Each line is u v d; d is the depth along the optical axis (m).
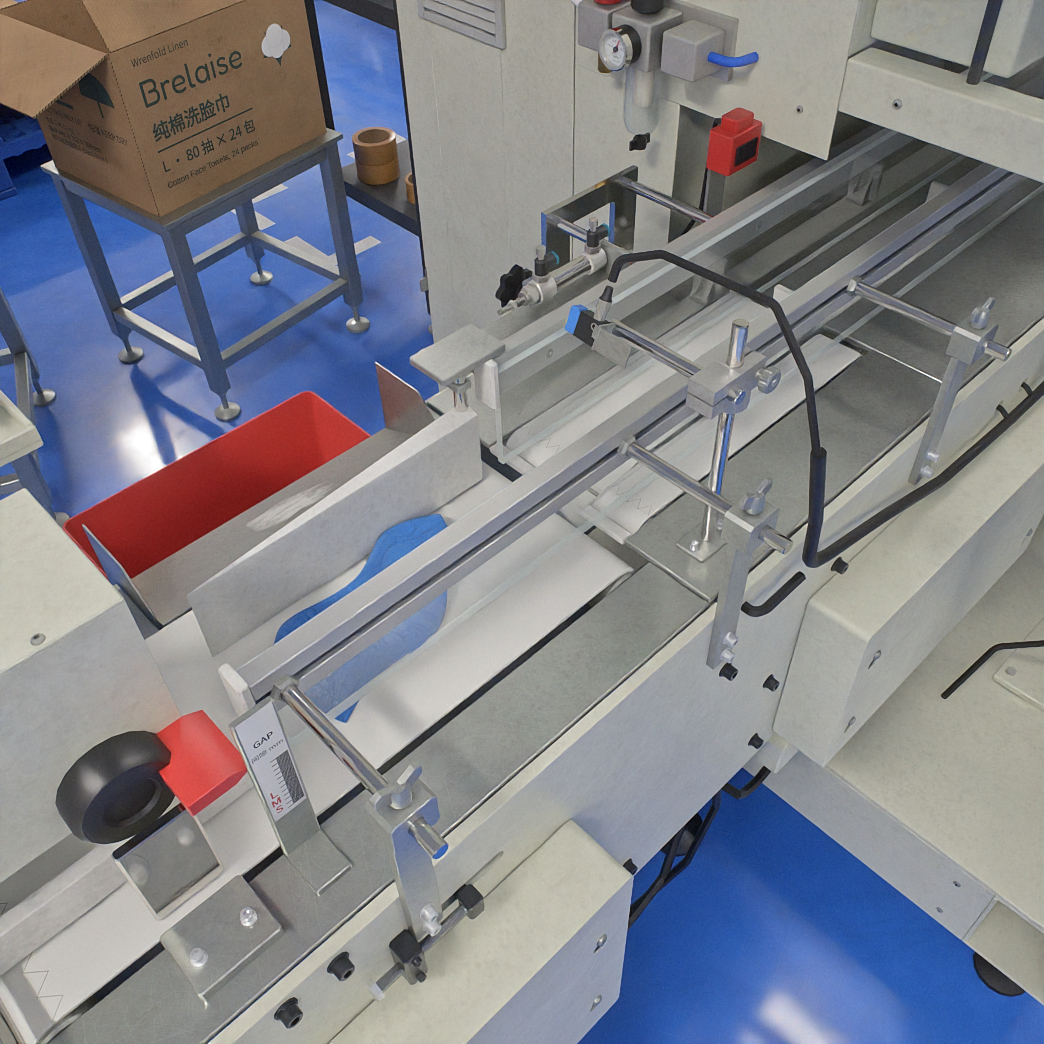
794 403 0.975
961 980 1.411
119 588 0.845
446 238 1.567
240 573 0.748
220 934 0.627
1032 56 0.875
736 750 1.072
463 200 1.483
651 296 0.961
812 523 0.807
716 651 0.830
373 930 0.655
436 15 1.303
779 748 1.143
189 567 0.887
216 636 0.765
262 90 2.012
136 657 0.560
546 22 1.180
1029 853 1.247
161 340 2.279
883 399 0.978
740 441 0.939
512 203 1.402
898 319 1.069
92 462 2.210
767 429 1.007
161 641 0.793
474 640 0.786
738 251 1.169
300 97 2.095
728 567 0.757
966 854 1.248
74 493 2.143
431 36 1.344
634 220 1.127
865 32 0.929
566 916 0.754
